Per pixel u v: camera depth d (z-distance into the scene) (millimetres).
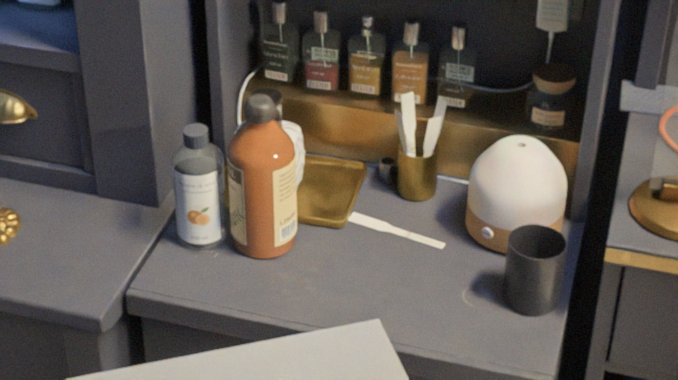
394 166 1738
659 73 1716
